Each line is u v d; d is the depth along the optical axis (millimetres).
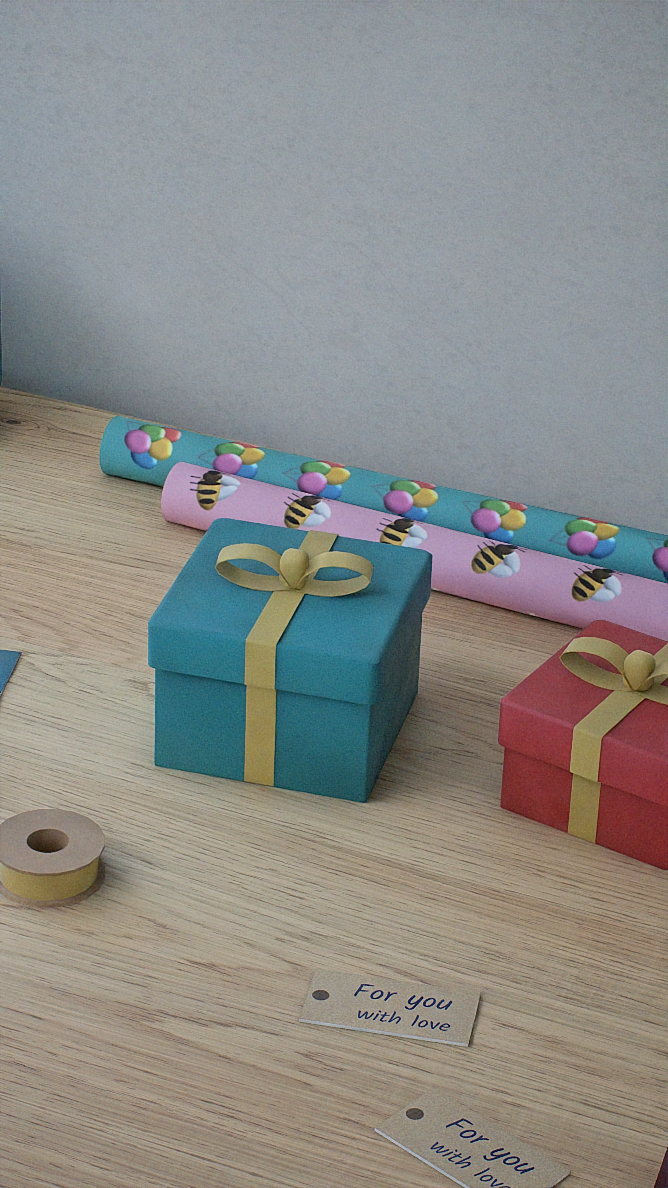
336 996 1600
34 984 1603
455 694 1874
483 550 1960
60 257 2196
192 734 1773
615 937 1659
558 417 2091
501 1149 1497
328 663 1720
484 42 1985
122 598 1963
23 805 1750
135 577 1988
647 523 2101
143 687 1868
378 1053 1563
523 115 1998
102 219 2166
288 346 2152
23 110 2151
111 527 2047
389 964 1630
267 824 1742
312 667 1724
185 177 2123
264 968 1623
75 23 2102
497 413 2109
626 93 1962
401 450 2154
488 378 2099
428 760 1808
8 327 2242
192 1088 1533
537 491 2124
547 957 1640
